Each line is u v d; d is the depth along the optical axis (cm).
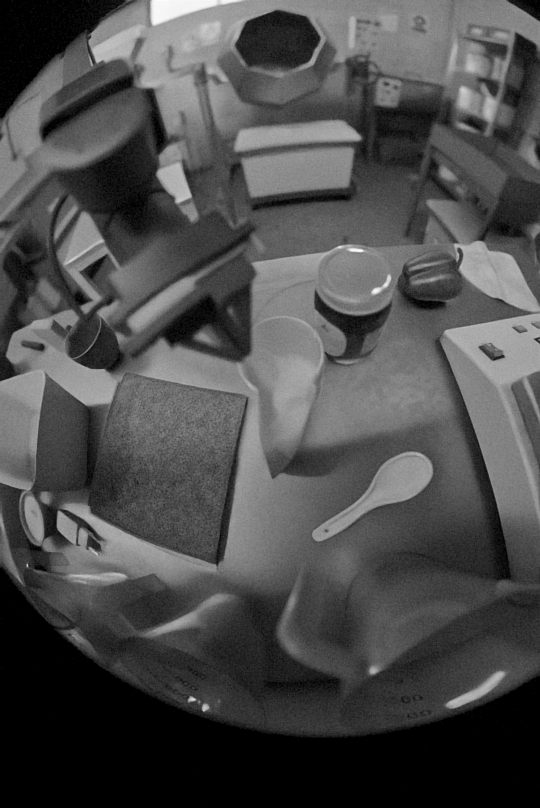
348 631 10.7
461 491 23.9
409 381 30.6
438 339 33.7
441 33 129.6
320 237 177.4
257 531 22.0
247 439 26.9
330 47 105.4
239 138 155.3
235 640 10.3
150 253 11.6
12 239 65.9
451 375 31.0
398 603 9.9
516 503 18.3
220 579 18.9
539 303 37.9
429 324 34.9
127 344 10.5
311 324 34.6
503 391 21.1
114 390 28.5
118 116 6.2
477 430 25.2
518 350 25.3
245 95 127.4
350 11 113.9
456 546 20.8
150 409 27.2
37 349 30.5
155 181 12.5
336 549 21.3
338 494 24.2
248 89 121.5
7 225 71.8
